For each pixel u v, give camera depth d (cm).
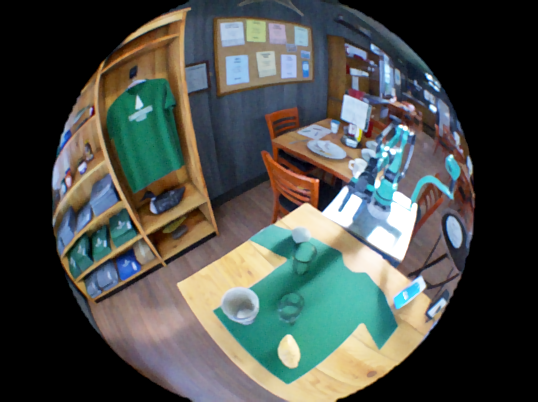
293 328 49.0
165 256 155.6
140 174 112.5
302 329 48.5
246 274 64.1
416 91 475.9
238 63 139.9
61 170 66.5
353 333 44.5
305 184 111.3
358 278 59.1
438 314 30.2
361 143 149.3
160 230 177.4
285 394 29.3
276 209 164.2
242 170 213.9
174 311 129.0
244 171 216.5
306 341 45.2
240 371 93.0
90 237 119.3
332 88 221.9
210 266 66.5
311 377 34.4
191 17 79.6
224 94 150.7
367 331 43.7
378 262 62.8
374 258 64.4
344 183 238.7
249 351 43.5
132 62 78.7
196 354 101.6
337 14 142.8
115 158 115.1
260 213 207.4
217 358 101.1
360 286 56.8
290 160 193.2
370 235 77.0
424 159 296.9
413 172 258.8
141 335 103.1
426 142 373.7
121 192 102.2
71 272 74.4
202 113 150.7
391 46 281.3
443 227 75.2
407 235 74.0
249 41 130.1
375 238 75.5
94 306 103.6
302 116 228.1
